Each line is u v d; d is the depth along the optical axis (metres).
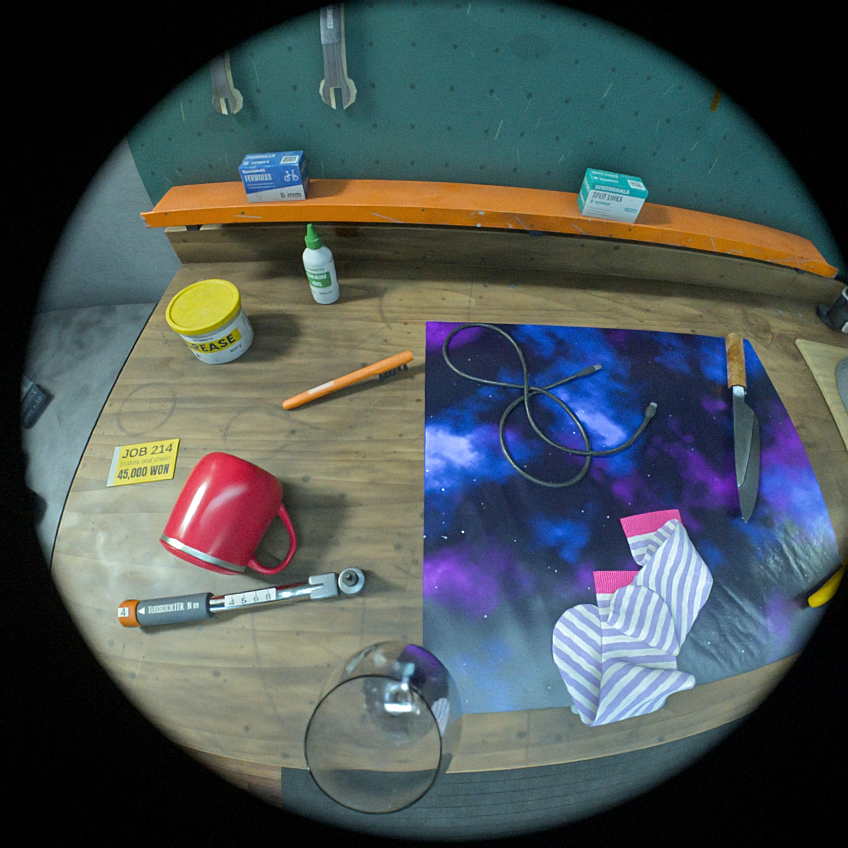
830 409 0.540
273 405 0.476
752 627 0.363
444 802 0.872
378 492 0.425
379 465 0.443
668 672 0.314
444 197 0.503
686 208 0.553
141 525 0.382
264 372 0.503
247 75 0.385
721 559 0.405
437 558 0.390
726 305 0.656
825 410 0.541
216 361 0.499
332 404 0.483
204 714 0.295
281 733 0.296
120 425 0.445
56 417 0.548
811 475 0.471
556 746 0.305
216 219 0.461
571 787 0.900
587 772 0.923
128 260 0.629
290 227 0.575
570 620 0.362
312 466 0.436
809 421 0.525
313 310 0.571
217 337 0.467
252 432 0.454
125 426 0.445
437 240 0.606
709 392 0.537
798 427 0.517
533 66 0.396
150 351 0.511
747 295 0.682
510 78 0.409
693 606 0.373
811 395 0.555
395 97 0.428
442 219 0.480
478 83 0.415
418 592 0.372
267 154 0.454
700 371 0.558
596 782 0.906
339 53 0.371
